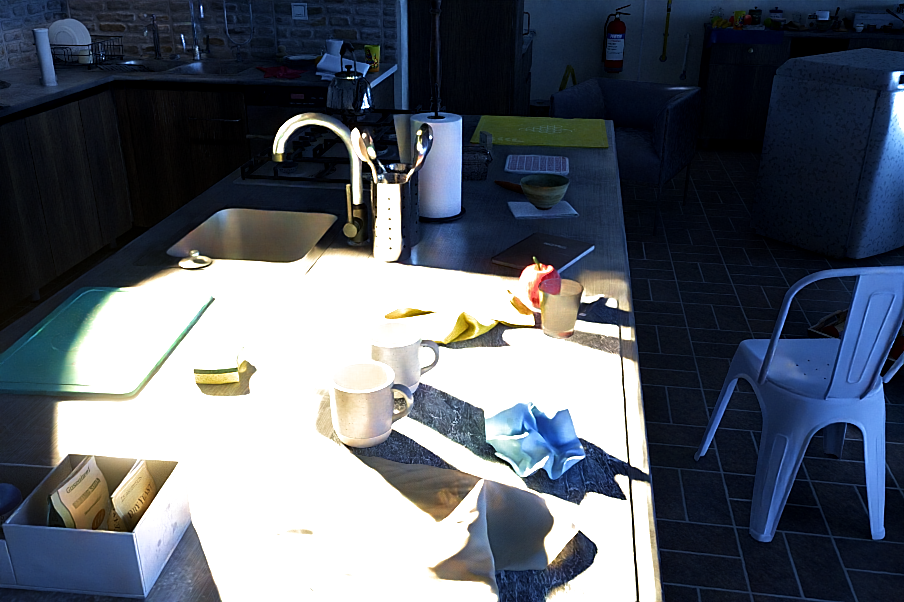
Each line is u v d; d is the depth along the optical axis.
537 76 6.937
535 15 6.747
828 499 2.552
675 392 3.132
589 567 0.955
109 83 4.181
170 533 0.965
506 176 2.444
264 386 1.328
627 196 5.397
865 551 2.340
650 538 1.003
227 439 1.191
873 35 5.961
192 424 1.226
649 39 6.689
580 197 2.260
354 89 2.960
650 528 1.020
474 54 4.630
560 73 6.899
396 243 1.801
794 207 4.490
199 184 4.356
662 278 4.144
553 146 2.777
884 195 4.199
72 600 0.906
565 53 6.830
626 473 1.119
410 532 1.001
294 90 4.079
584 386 1.330
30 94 3.675
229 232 2.162
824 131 4.253
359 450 1.165
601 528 1.017
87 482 0.957
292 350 1.277
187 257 1.814
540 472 1.120
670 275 4.180
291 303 1.618
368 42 4.528
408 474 1.098
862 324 2.094
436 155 2.005
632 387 1.331
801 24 6.478
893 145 4.087
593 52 6.794
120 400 1.286
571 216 2.106
